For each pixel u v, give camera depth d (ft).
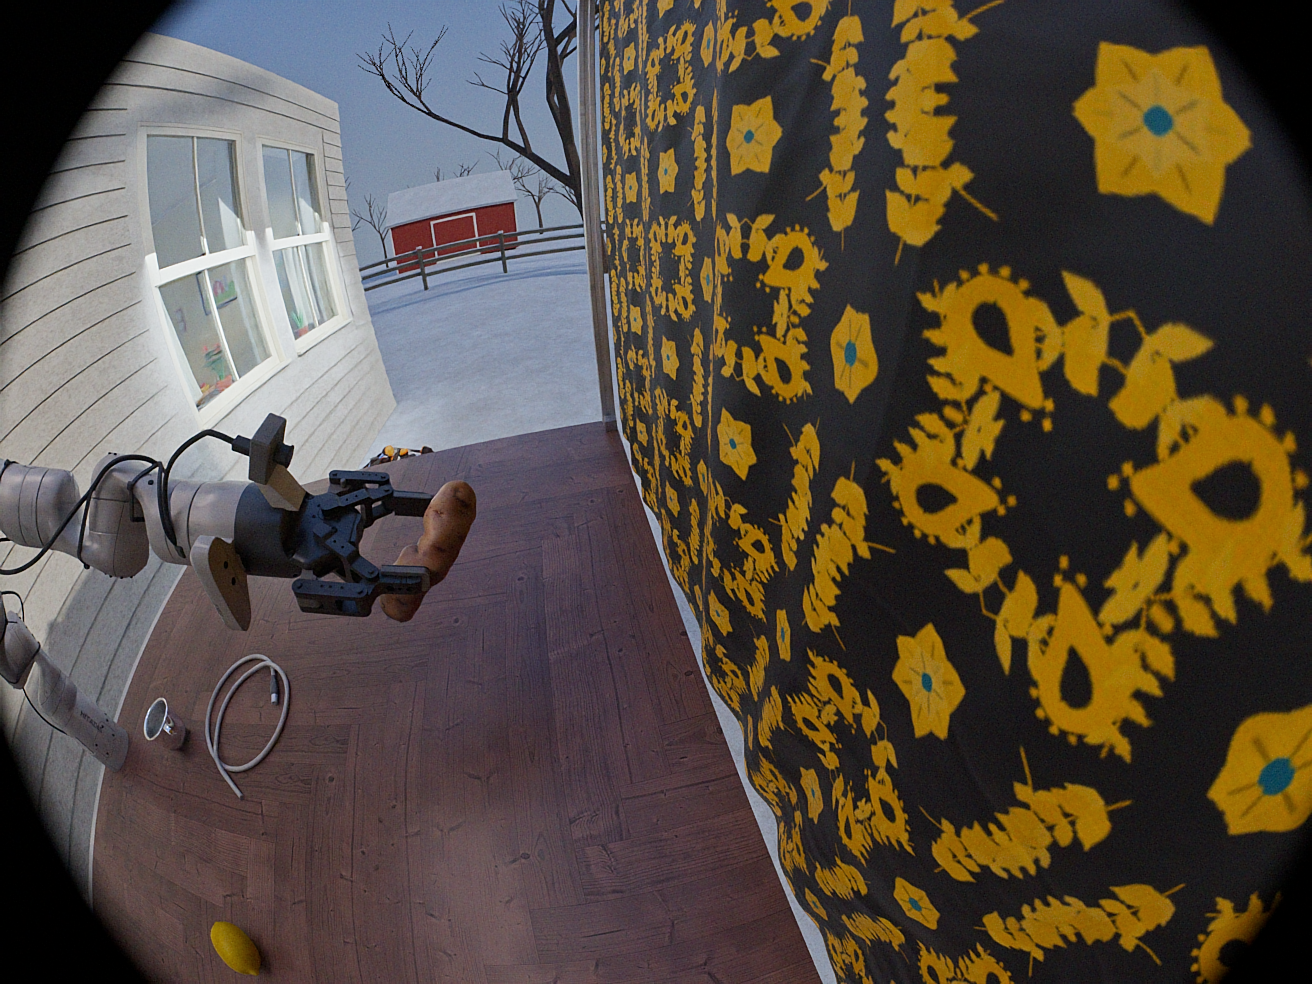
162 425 2.038
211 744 0.860
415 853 0.852
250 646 1.327
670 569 1.841
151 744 0.669
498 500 2.285
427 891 0.761
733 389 0.736
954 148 0.204
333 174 5.125
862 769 0.531
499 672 1.437
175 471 2.264
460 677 1.403
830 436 0.507
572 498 2.294
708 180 0.699
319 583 0.694
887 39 0.190
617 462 2.581
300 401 5.099
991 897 0.238
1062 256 0.173
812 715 0.683
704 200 0.748
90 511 0.295
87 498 0.275
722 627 1.145
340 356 6.534
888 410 0.380
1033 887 0.191
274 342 4.343
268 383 4.178
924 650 0.404
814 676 0.642
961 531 0.335
